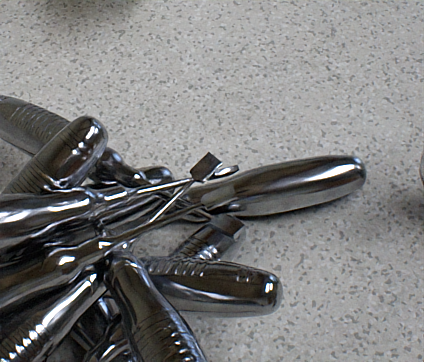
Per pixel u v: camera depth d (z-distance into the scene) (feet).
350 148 1.889
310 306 1.657
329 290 1.676
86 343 1.579
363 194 1.810
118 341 1.509
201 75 2.056
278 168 1.753
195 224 1.797
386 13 2.140
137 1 2.232
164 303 1.370
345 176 1.737
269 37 2.118
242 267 1.454
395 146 1.882
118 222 1.690
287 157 1.887
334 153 1.884
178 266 1.481
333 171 1.737
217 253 1.649
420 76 2.003
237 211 1.754
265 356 1.599
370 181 1.830
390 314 1.631
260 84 2.025
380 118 1.934
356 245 1.734
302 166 1.747
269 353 1.602
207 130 1.951
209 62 2.080
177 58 2.096
